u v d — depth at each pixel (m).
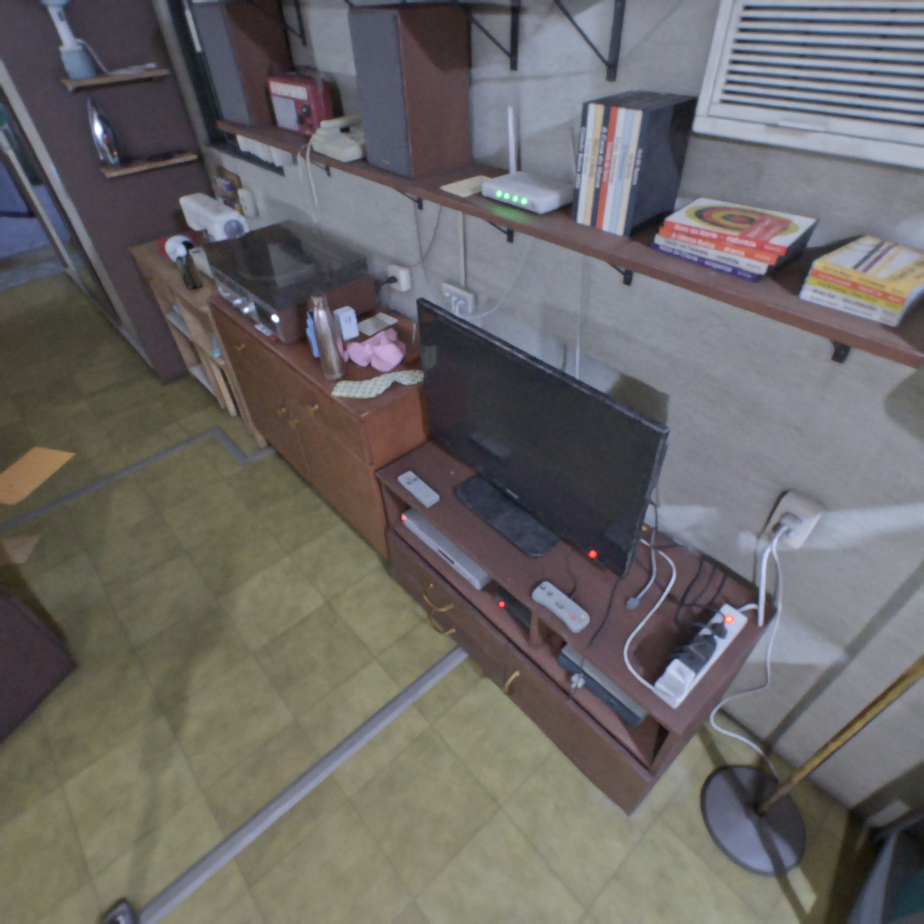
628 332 1.260
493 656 1.596
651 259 0.885
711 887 1.356
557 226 1.007
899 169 0.772
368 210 1.816
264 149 2.036
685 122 0.900
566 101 1.101
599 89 1.039
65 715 1.732
